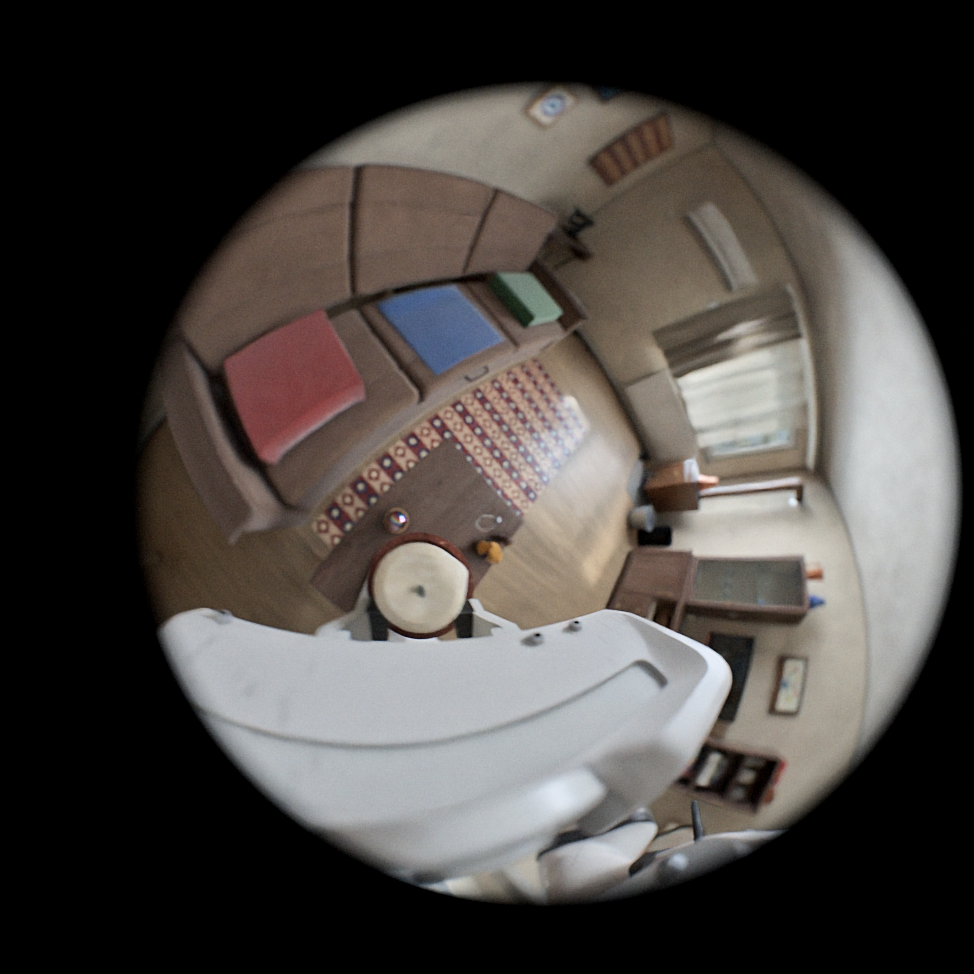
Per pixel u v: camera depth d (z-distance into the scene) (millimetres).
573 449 1791
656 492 2417
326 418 407
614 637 75
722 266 782
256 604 314
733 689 795
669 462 2861
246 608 267
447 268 620
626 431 2570
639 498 2595
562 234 910
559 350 1854
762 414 1608
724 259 725
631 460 2558
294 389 287
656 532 2284
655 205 660
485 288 856
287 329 225
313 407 335
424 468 511
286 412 278
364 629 62
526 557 1367
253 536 369
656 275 1257
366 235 220
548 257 1532
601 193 666
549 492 1563
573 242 1034
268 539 426
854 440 597
